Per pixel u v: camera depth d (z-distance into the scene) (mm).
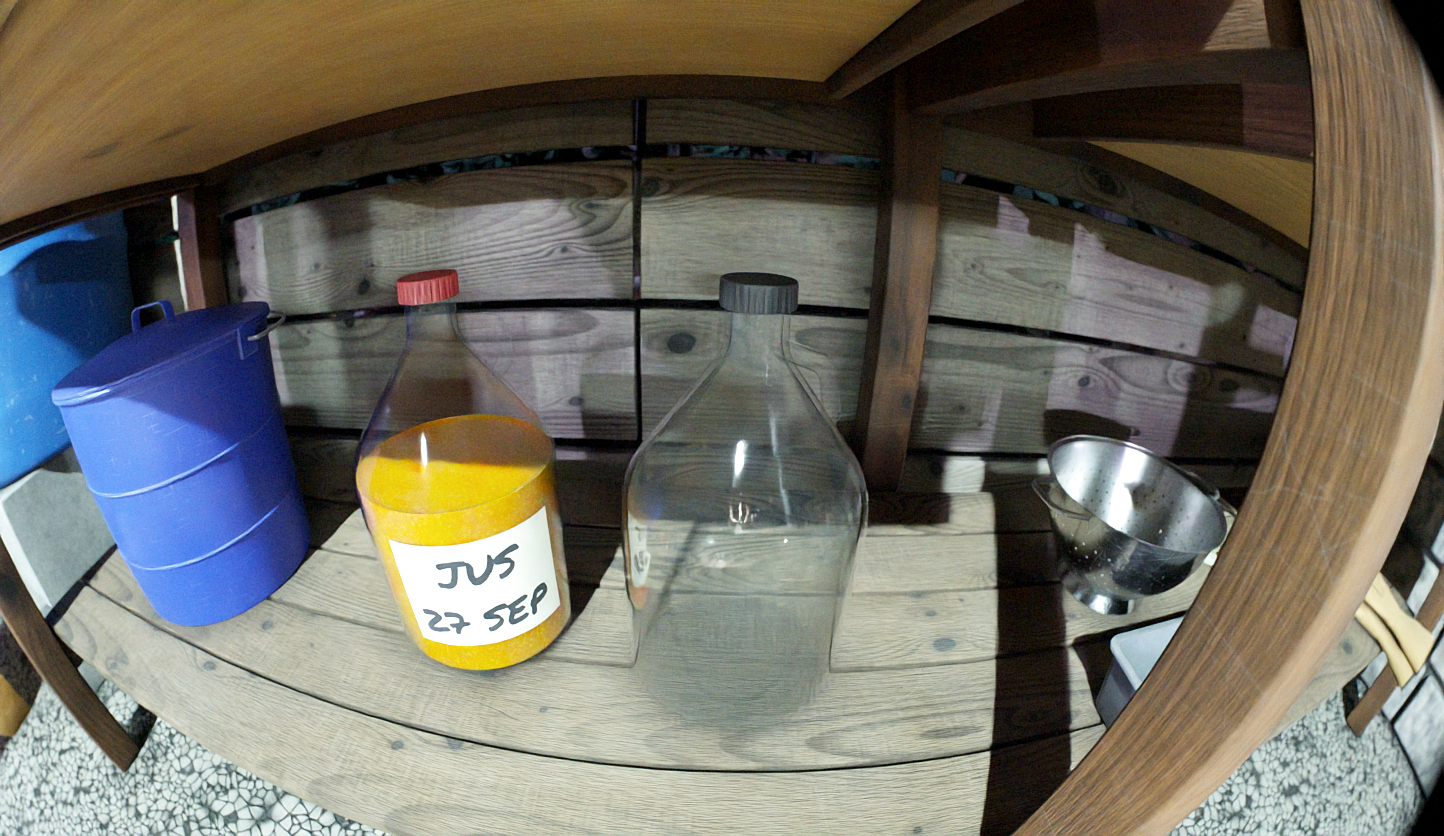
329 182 611
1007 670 401
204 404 351
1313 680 256
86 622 321
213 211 587
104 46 73
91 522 466
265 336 448
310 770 286
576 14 241
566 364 720
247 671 355
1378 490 54
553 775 328
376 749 321
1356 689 340
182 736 442
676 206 628
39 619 263
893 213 541
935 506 645
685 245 648
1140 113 256
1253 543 108
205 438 357
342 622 436
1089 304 634
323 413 773
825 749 352
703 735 368
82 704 300
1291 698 88
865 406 660
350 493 640
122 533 314
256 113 291
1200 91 185
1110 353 661
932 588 511
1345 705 332
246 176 597
